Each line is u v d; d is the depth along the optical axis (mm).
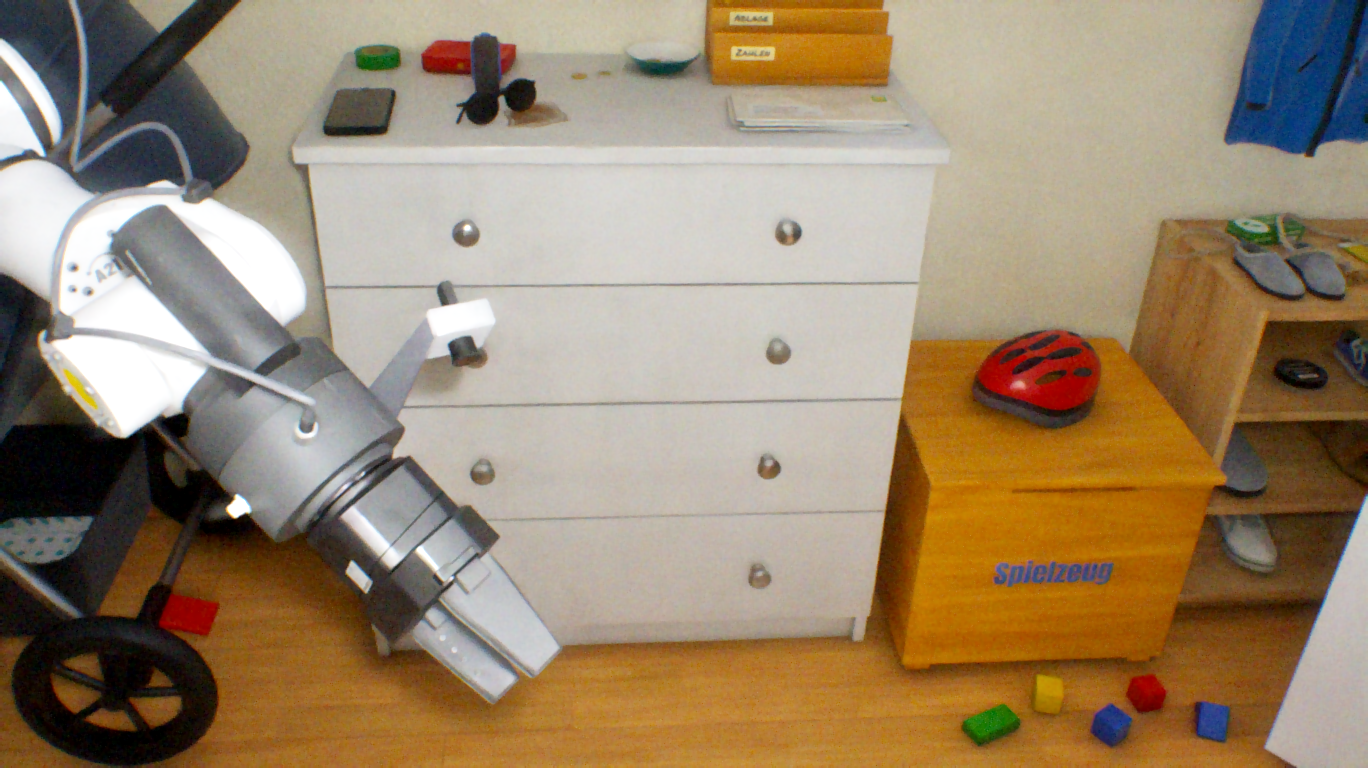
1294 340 2022
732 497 1745
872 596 1867
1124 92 1894
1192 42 1861
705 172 1480
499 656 660
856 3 1698
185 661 1581
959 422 1809
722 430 1682
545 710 1794
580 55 1770
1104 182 1973
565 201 1486
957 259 2026
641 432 1673
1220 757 1756
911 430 1786
